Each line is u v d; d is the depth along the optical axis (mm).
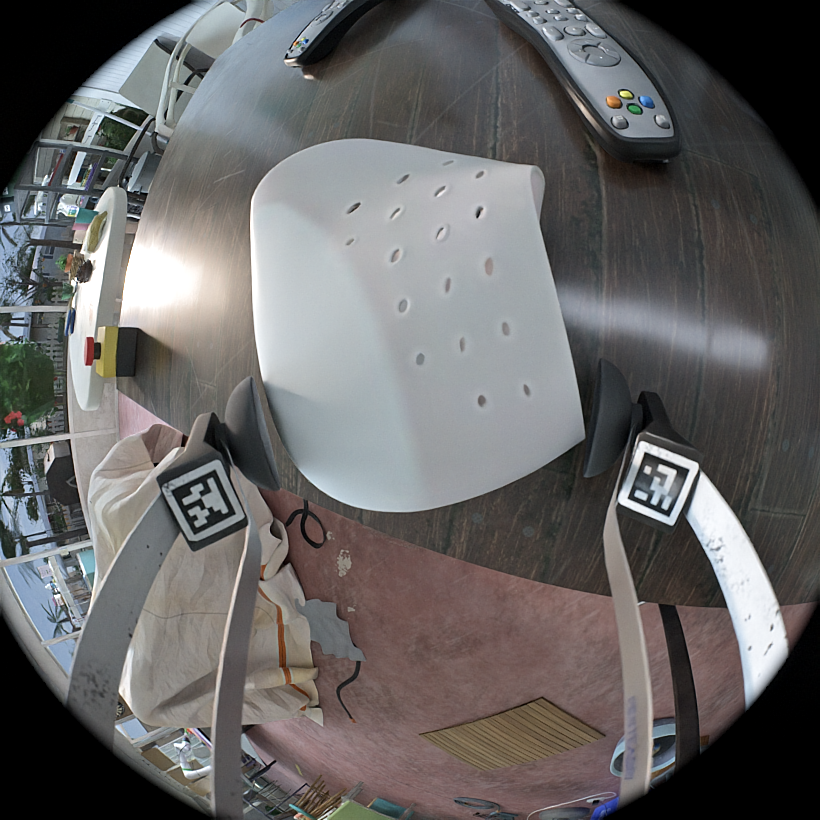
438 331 84
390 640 1113
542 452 95
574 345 128
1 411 1299
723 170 75
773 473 81
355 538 1135
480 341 82
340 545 1172
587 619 773
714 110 61
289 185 95
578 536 131
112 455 1124
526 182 73
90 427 2238
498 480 102
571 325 128
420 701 1082
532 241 73
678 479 62
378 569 1102
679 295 103
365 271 87
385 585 1095
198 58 661
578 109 95
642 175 100
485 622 929
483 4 107
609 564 52
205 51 541
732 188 75
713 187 81
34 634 1011
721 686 450
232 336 229
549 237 127
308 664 1382
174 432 1605
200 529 73
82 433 2140
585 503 129
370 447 97
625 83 69
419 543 168
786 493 75
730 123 58
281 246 97
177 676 873
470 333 82
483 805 959
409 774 1203
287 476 209
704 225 90
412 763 1171
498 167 80
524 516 142
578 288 124
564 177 119
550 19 68
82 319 806
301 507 1247
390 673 1136
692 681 229
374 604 1128
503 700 904
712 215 86
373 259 86
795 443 73
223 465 78
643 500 69
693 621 593
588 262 121
